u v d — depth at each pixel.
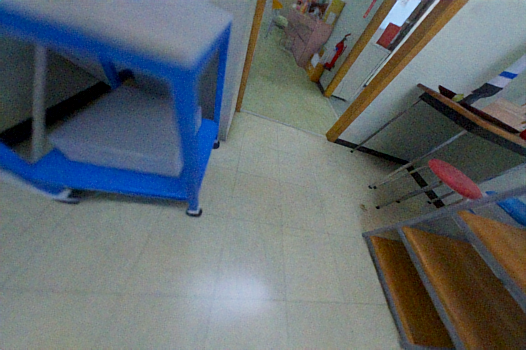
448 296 0.563
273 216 0.813
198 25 0.286
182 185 0.534
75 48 0.187
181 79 0.214
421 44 0.910
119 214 0.600
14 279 0.428
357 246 0.867
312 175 1.128
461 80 1.060
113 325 0.434
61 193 0.511
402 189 1.422
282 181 0.992
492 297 0.629
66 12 0.161
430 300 0.735
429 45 0.920
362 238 0.914
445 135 1.427
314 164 1.220
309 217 0.885
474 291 0.618
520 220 0.836
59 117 0.762
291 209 0.879
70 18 0.164
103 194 0.625
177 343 0.451
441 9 0.821
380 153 1.643
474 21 0.831
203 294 0.535
